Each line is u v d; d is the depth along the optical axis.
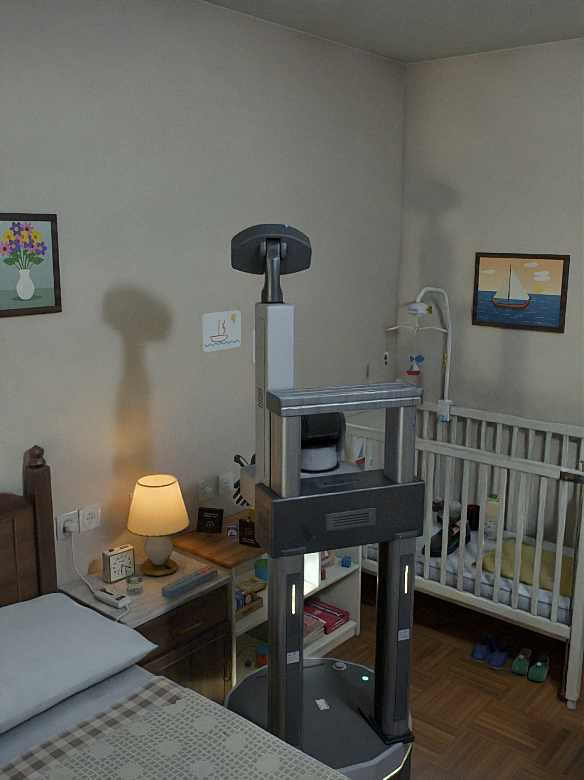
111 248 2.549
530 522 3.654
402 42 3.279
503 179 3.480
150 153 2.617
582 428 3.359
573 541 3.470
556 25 2.988
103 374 2.595
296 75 3.121
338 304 3.553
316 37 3.182
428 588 3.248
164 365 2.796
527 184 3.413
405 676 2.304
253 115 2.966
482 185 3.549
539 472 2.848
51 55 2.290
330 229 3.430
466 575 3.171
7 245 2.248
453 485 3.894
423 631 3.471
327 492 2.106
